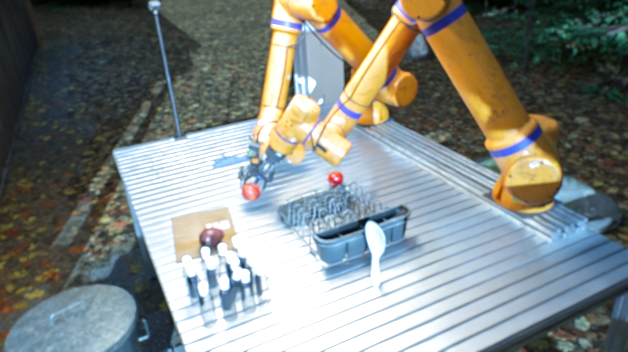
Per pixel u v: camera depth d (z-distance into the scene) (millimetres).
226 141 2527
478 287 1425
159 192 2069
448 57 1399
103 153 4555
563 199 2908
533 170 1436
